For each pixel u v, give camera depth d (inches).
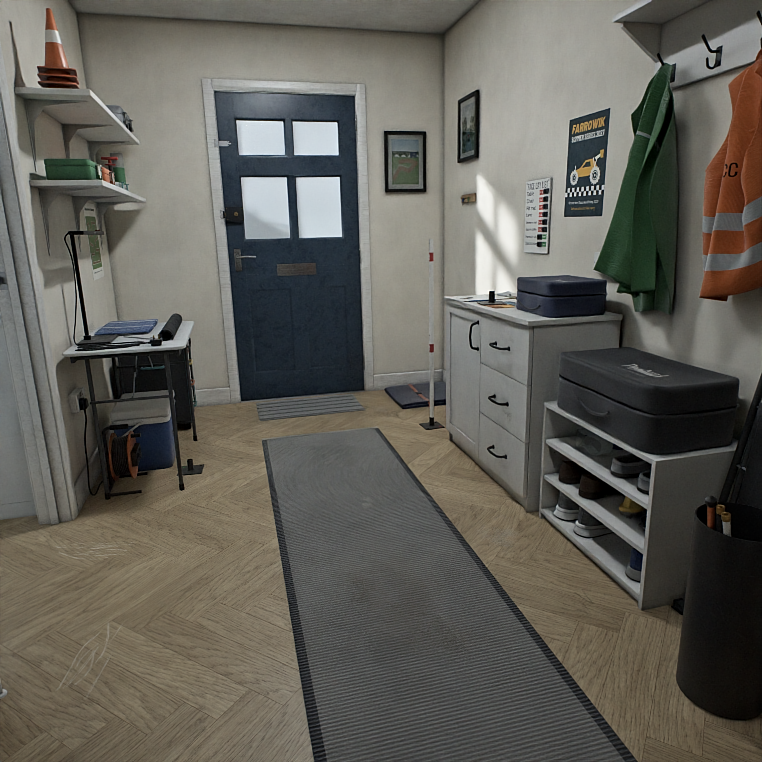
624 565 78.14
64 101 93.99
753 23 65.87
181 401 139.50
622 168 90.54
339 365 169.60
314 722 56.31
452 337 122.28
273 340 163.26
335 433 136.69
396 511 98.06
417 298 170.47
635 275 82.07
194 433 133.99
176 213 149.12
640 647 65.50
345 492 105.66
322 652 65.60
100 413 124.28
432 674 61.96
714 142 73.29
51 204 102.11
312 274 161.23
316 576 80.11
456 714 56.78
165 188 147.16
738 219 66.39
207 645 67.52
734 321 72.62
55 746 54.59
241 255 155.51
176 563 84.56
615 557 80.07
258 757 52.92
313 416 150.47
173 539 91.26
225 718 57.27
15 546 90.33
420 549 86.23
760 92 63.15
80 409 103.65
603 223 96.25
